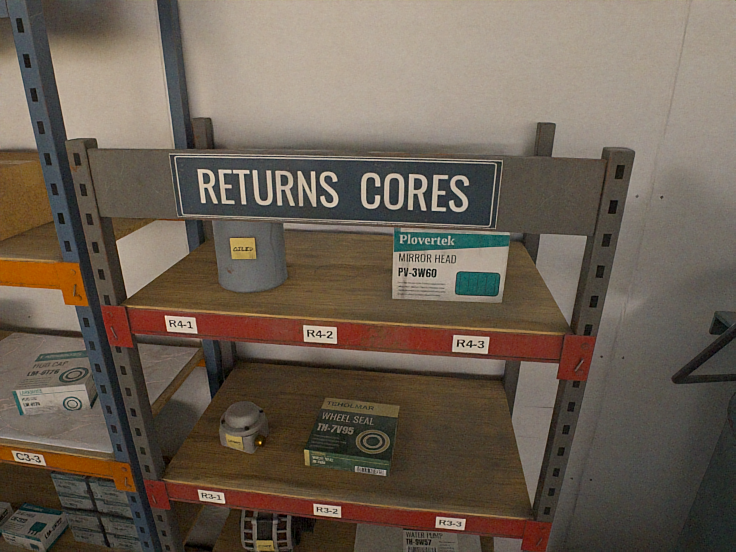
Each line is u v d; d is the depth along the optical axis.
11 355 1.364
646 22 0.996
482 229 0.703
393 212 0.707
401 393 1.289
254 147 1.212
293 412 1.212
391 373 1.378
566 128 1.101
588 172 0.653
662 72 1.029
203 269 0.999
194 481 0.995
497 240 0.809
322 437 1.061
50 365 1.187
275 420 1.182
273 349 1.440
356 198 0.706
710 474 0.968
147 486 1.004
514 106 1.098
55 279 0.834
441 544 1.098
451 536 1.118
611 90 1.057
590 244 0.700
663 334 1.264
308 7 1.072
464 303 0.852
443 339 0.781
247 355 1.461
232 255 0.856
